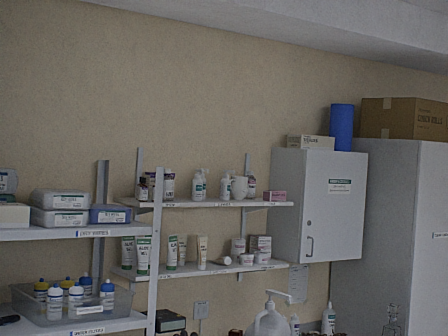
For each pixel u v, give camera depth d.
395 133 3.428
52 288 2.298
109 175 2.800
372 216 3.475
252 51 3.254
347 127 3.444
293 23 2.861
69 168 2.683
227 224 3.223
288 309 3.524
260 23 2.909
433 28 3.345
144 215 2.921
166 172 2.786
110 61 2.769
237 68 3.201
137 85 2.858
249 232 3.316
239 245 3.146
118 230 2.297
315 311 3.658
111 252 2.829
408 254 3.292
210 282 3.179
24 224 2.154
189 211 3.074
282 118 3.409
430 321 3.395
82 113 2.704
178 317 2.689
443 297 3.456
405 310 3.295
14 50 2.511
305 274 3.586
